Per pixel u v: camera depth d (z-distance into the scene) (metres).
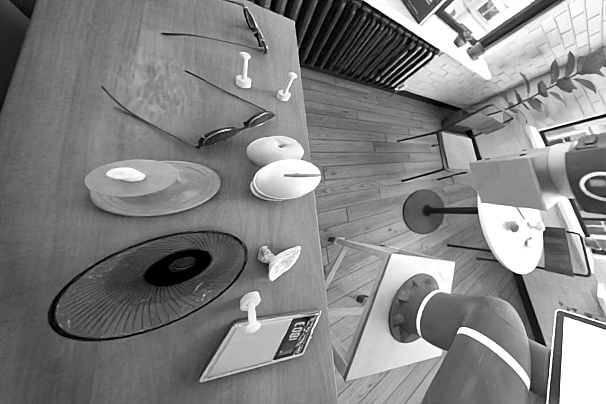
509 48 1.340
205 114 0.313
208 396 0.227
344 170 1.142
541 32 1.225
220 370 0.229
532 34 1.231
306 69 1.204
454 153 1.245
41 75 0.226
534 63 1.604
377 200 1.231
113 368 0.197
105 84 0.255
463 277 1.509
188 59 0.323
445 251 1.474
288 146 0.323
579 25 1.216
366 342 0.469
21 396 0.167
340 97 1.306
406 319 0.520
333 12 0.819
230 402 0.236
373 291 0.542
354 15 0.851
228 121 0.330
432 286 0.608
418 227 1.356
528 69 1.675
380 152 1.377
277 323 0.274
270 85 0.398
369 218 1.144
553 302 1.782
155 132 0.270
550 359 0.347
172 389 0.214
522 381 0.291
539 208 0.144
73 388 0.181
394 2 0.752
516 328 0.353
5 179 0.193
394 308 0.535
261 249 0.295
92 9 0.270
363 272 1.015
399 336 0.518
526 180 0.147
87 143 0.231
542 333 1.845
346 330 0.878
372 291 0.545
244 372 0.251
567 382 0.309
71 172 0.218
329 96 1.249
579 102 1.633
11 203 0.191
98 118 0.242
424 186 1.567
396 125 1.593
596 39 1.391
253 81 0.378
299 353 0.279
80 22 0.259
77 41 0.252
